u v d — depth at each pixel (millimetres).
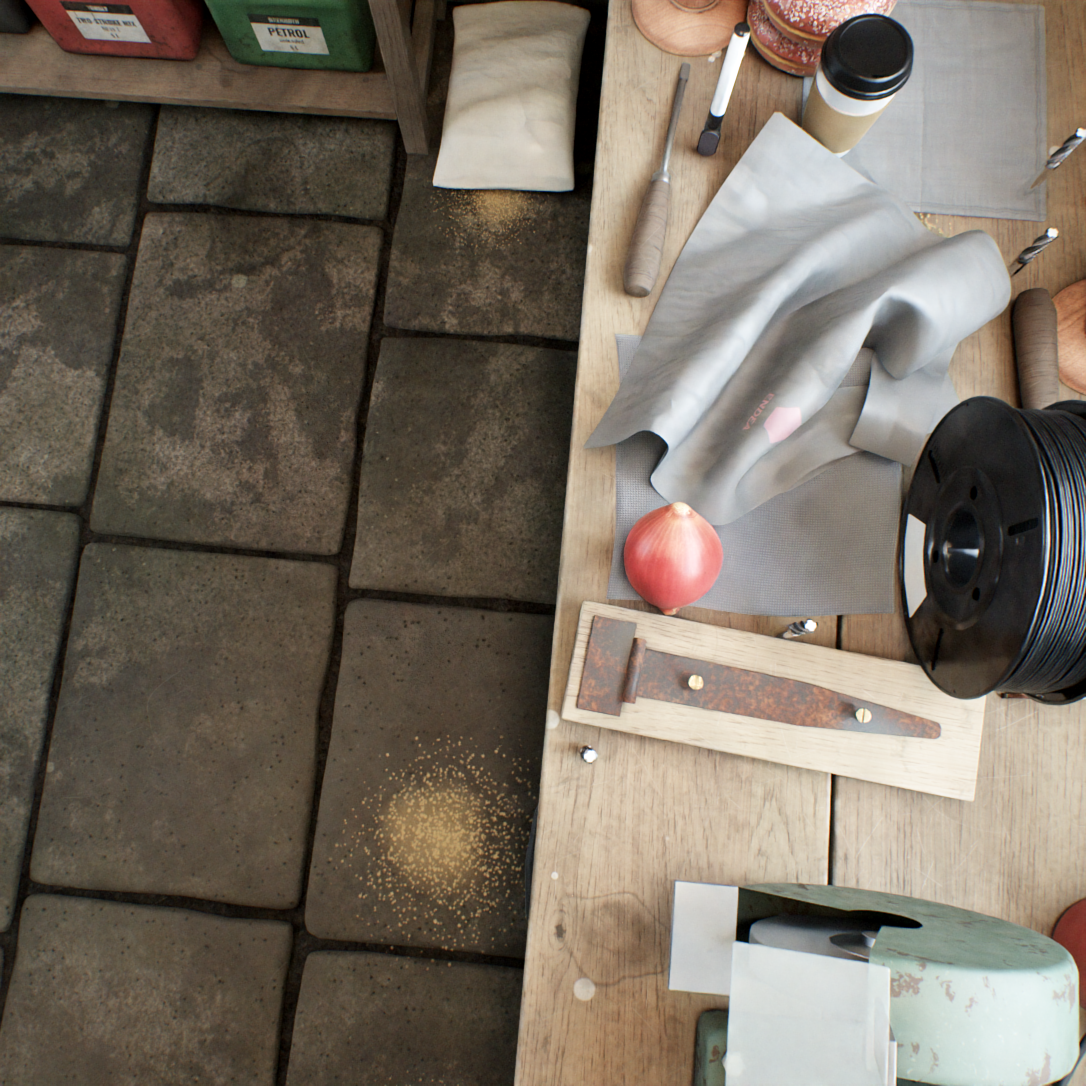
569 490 698
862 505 690
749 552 686
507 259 1675
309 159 1718
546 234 1683
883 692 646
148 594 1584
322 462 1618
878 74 629
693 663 650
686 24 742
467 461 1613
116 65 1625
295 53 1567
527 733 1532
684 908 540
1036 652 513
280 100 1606
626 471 699
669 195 723
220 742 1540
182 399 1645
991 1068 414
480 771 1524
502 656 1554
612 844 653
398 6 1347
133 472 1623
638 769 662
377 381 1644
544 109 1627
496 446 1616
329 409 1634
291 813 1518
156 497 1615
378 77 1609
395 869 1500
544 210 1691
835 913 604
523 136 1633
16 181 1726
